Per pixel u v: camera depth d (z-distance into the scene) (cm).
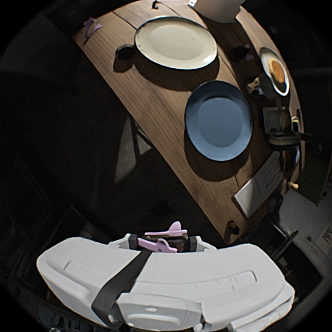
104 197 113.2
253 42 18.0
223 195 36.7
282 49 48.2
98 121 87.6
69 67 46.9
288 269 155.0
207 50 19.7
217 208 38.4
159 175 113.4
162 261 7.6
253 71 23.1
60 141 85.3
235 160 32.8
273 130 24.9
